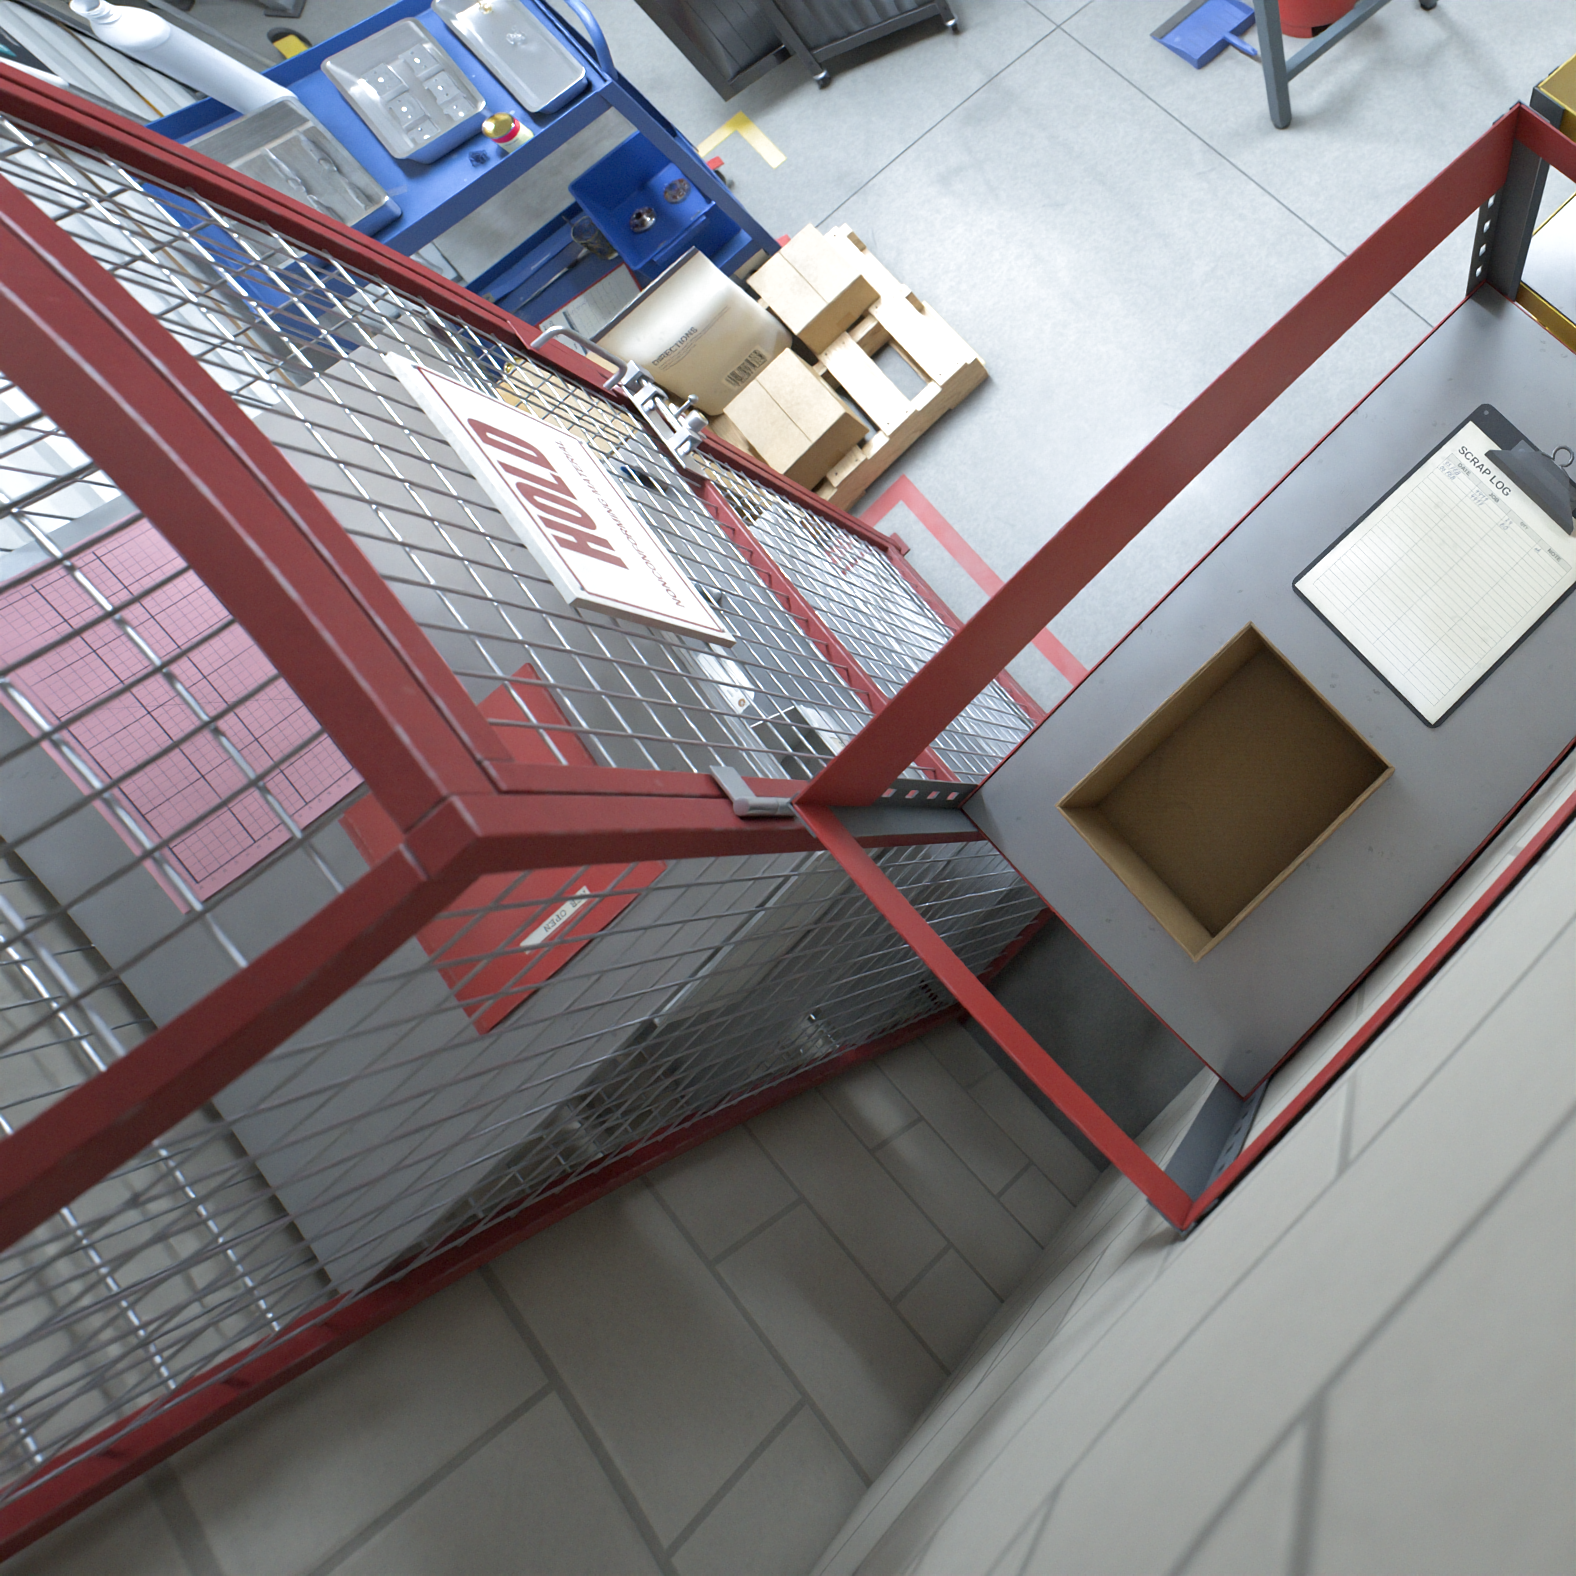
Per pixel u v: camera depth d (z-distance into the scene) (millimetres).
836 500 2378
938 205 2702
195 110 1800
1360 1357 278
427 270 1106
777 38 2608
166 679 542
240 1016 477
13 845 513
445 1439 845
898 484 2470
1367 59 2859
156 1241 568
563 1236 1020
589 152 2652
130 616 993
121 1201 833
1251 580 1137
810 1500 1003
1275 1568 223
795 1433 1041
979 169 2736
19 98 795
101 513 1028
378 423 1065
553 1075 795
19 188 707
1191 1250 611
